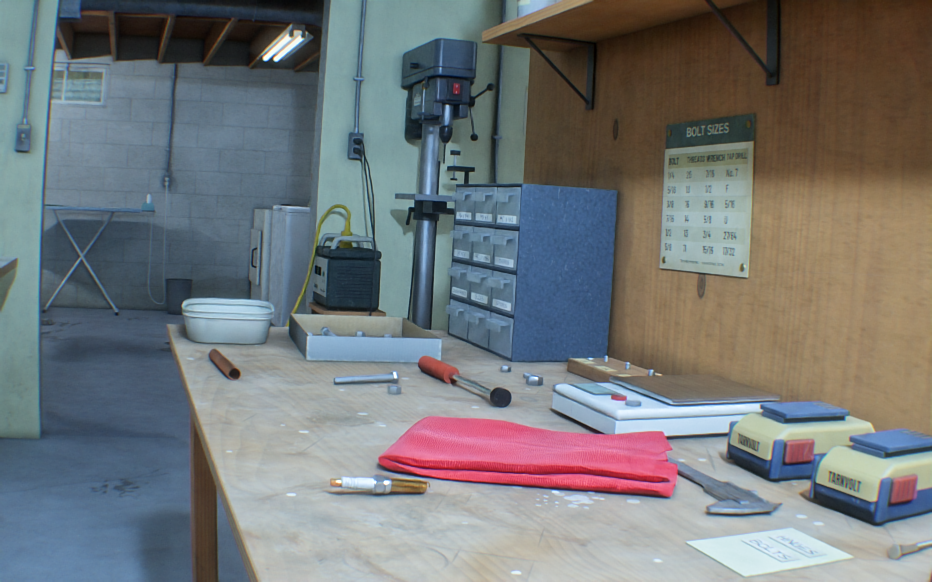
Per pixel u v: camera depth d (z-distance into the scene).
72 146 8.145
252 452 0.856
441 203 3.886
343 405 1.090
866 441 0.740
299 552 0.613
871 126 0.979
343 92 4.119
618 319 1.509
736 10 1.220
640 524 0.710
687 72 1.335
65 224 8.178
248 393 1.118
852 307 1.005
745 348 1.193
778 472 0.829
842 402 1.013
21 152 3.704
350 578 0.575
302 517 0.686
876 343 0.966
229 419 0.978
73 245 8.216
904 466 0.707
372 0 4.126
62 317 7.562
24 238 3.735
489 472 0.807
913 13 0.910
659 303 1.395
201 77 8.469
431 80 3.811
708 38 1.284
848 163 1.016
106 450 3.757
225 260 8.669
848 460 0.741
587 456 0.844
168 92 8.385
